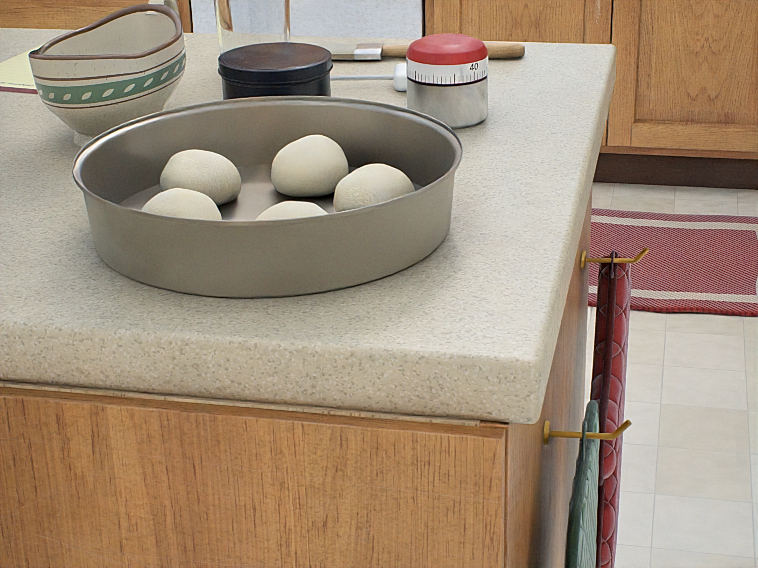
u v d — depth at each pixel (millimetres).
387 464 729
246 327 746
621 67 3367
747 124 3366
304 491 747
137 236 784
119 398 759
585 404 2526
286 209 800
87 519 786
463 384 714
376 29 3468
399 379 721
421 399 723
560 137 1029
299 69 1003
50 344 758
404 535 745
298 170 904
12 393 767
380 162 955
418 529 741
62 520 790
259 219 808
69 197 938
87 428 761
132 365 752
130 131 919
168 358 746
